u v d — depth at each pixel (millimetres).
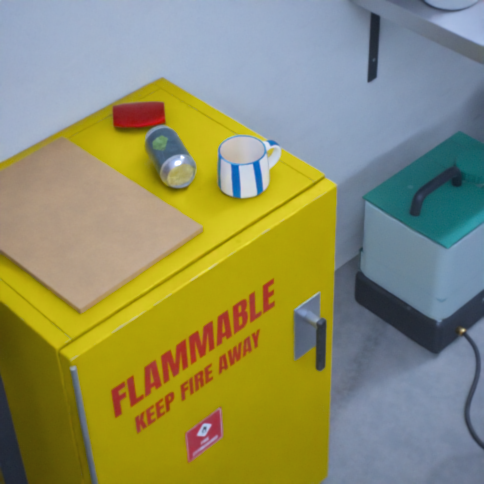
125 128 2200
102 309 1839
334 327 3038
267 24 2491
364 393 2867
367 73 2851
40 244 1941
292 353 2240
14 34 2020
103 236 1952
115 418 1922
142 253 1917
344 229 3130
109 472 1987
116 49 2210
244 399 2194
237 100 2543
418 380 2893
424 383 2885
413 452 2727
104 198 2027
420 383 2886
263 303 2077
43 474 2153
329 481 2672
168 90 2291
